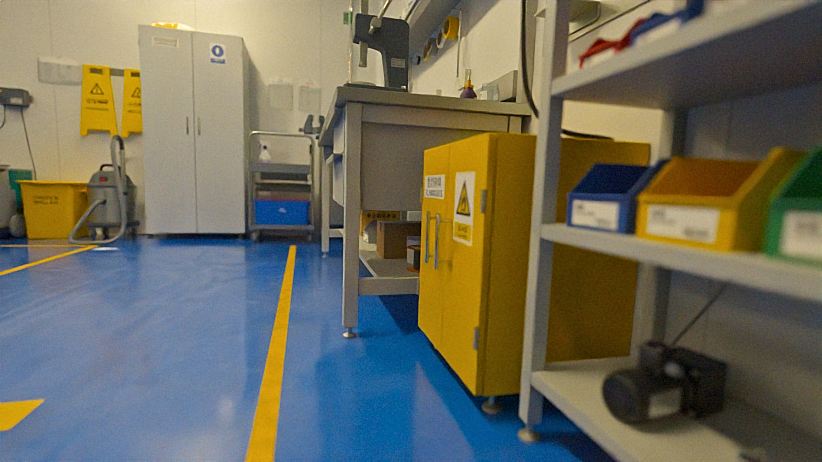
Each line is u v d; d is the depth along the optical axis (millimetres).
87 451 824
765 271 439
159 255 2948
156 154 3622
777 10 430
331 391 1091
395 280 1500
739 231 501
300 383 1129
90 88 3778
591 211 740
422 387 1130
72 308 1706
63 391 1050
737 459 610
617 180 828
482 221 924
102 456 811
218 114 3709
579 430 953
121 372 1161
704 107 871
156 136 3607
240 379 1141
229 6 4030
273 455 827
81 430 892
